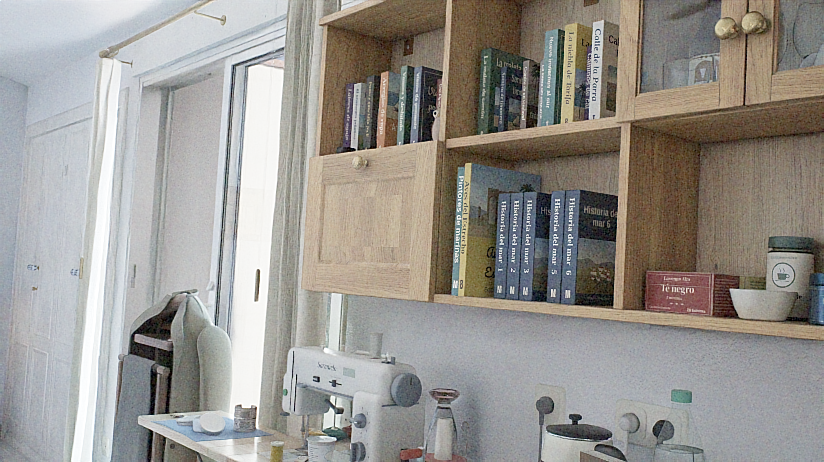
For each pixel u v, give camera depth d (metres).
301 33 2.460
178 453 2.571
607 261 1.604
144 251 3.912
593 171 1.753
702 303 1.330
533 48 1.918
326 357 1.912
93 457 3.966
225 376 2.613
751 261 1.462
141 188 3.905
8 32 4.518
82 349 3.673
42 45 4.603
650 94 1.369
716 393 1.504
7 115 5.462
